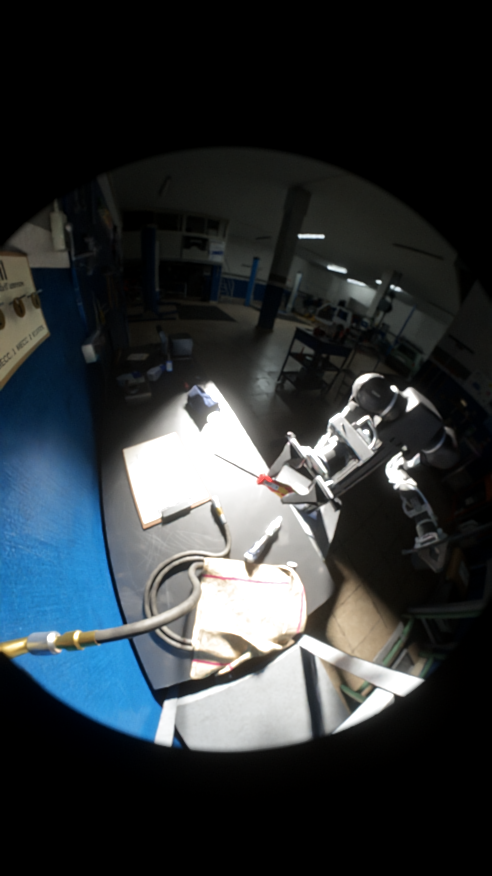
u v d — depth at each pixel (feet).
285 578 1.295
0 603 0.228
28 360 0.704
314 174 3.322
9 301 0.404
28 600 0.353
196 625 1.027
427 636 2.018
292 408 7.510
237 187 6.381
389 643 1.862
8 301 0.397
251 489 1.905
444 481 6.515
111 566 1.293
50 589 0.508
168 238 13.979
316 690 0.672
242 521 1.670
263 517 1.723
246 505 1.781
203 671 0.784
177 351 3.464
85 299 1.615
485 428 4.211
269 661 0.905
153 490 1.703
